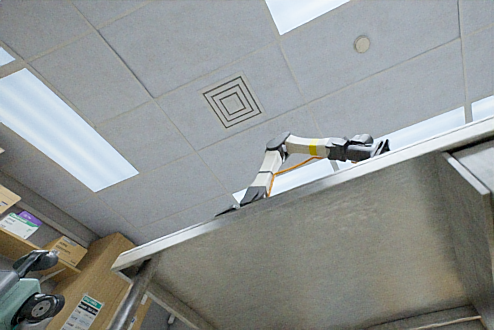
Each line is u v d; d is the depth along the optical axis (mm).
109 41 1972
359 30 1999
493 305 640
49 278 2506
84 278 2440
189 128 2366
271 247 719
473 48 2116
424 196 644
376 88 2248
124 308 606
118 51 2010
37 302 1465
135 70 2088
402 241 730
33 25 1904
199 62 2072
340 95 2265
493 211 464
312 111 2333
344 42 2038
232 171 2641
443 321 899
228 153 2525
